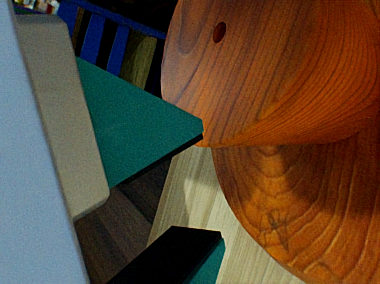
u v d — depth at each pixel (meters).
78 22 1.546
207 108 0.197
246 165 0.308
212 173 0.389
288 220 0.263
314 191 0.249
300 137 0.203
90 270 2.823
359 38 0.177
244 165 0.310
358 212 0.221
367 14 0.191
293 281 0.282
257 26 0.175
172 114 0.079
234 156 0.323
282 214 0.268
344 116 0.201
